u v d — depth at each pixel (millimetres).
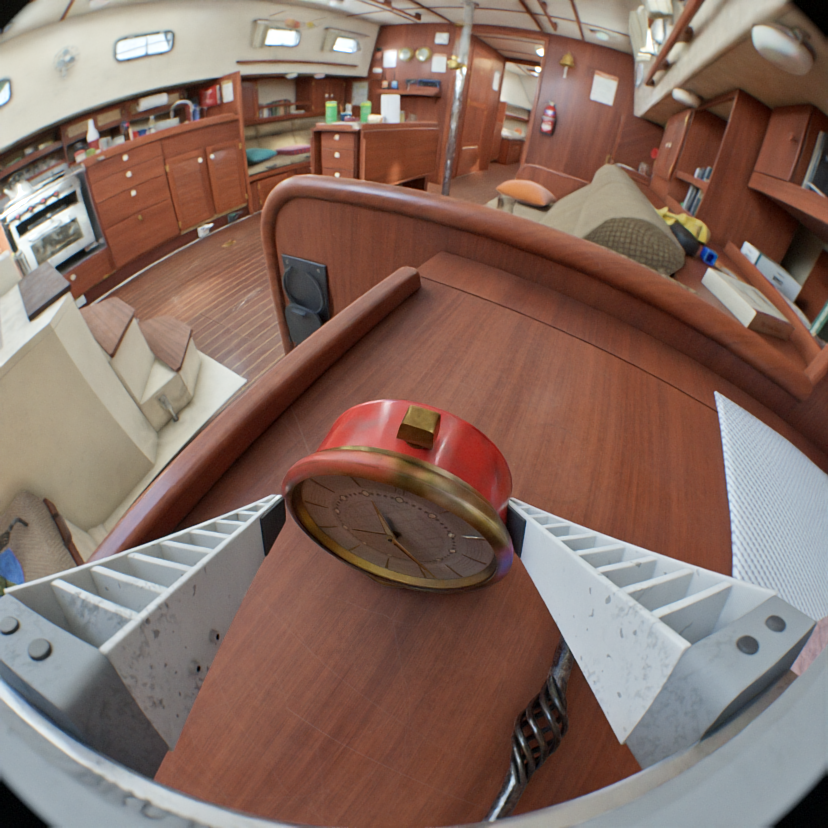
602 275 296
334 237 446
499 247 346
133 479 827
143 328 1096
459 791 80
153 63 974
